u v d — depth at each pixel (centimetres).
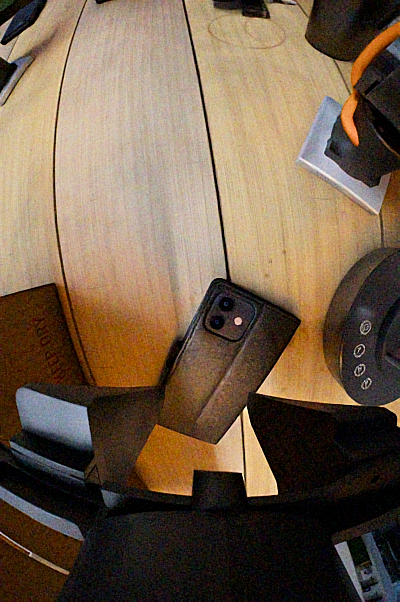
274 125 13.8
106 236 16.8
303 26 8.9
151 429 9.6
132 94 13.1
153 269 17.4
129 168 15.2
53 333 16.8
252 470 23.6
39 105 12.6
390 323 13.2
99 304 18.4
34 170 15.0
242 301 16.0
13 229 16.6
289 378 19.6
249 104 13.3
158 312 18.4
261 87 12.7
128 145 14.7
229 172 15.2
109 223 16.5
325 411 5.6
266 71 12.0
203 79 12.6
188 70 12.3
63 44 9.5
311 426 6.0
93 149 14.7
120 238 16.8
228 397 18.0
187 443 22.4
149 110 13.7
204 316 16.2
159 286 17.8
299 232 16.2
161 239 16.8
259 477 24.1
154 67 12.1
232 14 9.0
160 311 18.3
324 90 12.1
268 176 15.1
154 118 13.9
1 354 10.6
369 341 14.6
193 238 16.7
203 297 17.6
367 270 14.1
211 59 11.8
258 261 17.0
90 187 15.7
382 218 15.3
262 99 13.1
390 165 9.3
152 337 19.0
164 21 9.6
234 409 18.3
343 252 16.4
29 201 15.9
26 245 17.1
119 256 17.2
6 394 10.2
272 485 24.7
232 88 12.9
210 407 18.3
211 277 17.4
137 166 15.2
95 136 14.3
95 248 17.1
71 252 17.2
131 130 14.2
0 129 13.0
